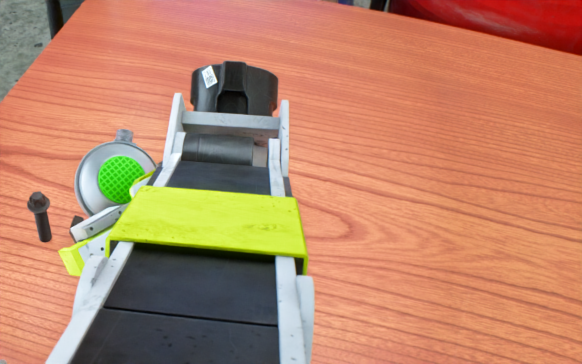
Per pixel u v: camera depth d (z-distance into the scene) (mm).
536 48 964
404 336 661
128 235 243
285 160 370
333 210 795
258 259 229
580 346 606
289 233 244
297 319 179
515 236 720
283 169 368
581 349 603
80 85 1039
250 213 268
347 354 660
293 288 200
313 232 777
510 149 818
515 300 661
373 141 866
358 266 733
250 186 323
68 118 987
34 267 804
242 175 344
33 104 1023
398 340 659
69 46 1120
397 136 866
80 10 1199
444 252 724
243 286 207
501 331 640
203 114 431
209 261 228
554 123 839
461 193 780
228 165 366
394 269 721
